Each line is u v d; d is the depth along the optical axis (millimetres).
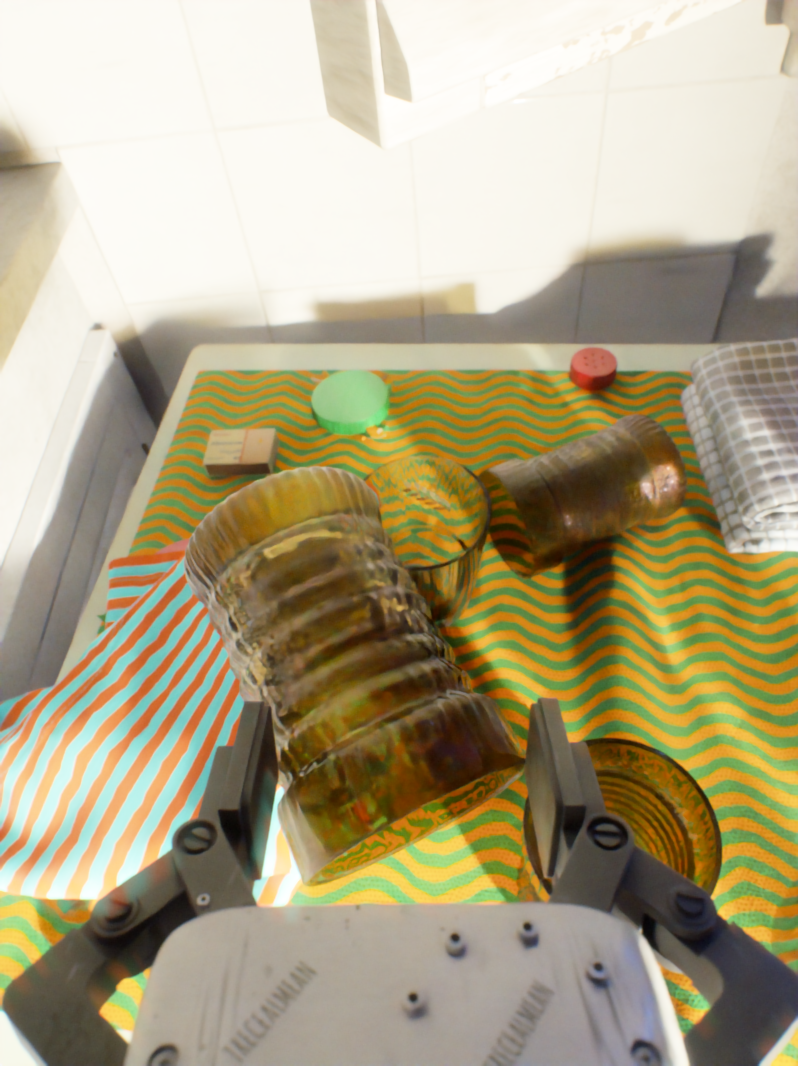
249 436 604
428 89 239
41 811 415
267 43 537
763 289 716
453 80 242
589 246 671
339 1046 126
